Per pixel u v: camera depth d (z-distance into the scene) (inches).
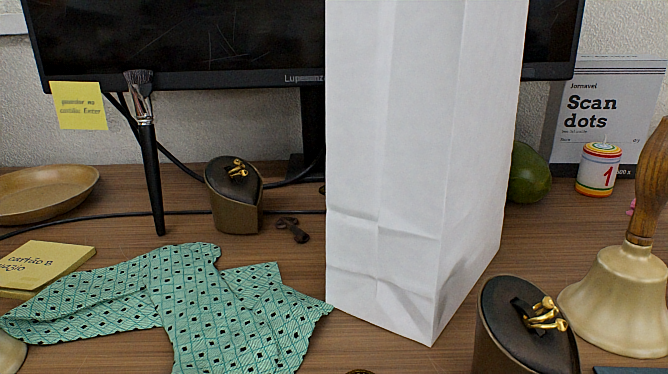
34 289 14.97
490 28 9.53
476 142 10.94
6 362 11.96
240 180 18.10
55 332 13.30
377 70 10.45
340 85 11.14
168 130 26.41
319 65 17.28
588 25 23.97
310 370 11.93
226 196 17.53
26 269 15.98
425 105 9.96
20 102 25.65
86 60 17.19
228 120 26.17
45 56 17.13
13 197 21.86
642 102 20.73
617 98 20.77
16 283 15.05
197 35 16.87
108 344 12.96
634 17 23.80
